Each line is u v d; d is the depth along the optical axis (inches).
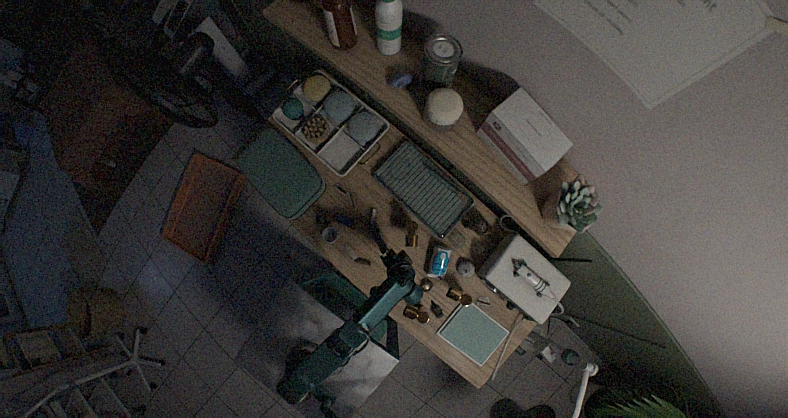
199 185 72.09
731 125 7.82
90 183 57.54
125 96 54.07
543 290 31.93
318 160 40.07
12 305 62.01
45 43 52.25
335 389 35.63
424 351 66.76
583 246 28.34
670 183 13.56
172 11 40.61
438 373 66.02
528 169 18.52
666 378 34.56
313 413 35.14
